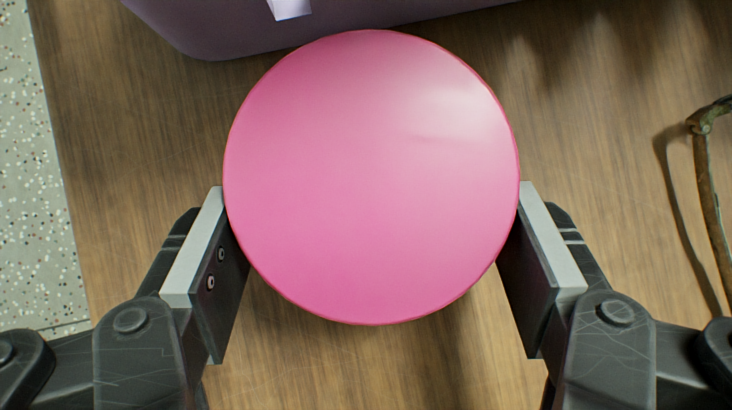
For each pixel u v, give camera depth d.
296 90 0.095
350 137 0.095
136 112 0.146
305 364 0.146
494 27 0.148
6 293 0.938
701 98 0.148
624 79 0.148
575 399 0.057
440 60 0.095
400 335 0.146
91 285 0.146
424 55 0.095
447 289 0.094
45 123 0.942
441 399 0.146
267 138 0.094
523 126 0.147
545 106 0.148
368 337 0.146
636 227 0.147
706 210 0.139
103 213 0.146
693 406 0.071
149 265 0.146
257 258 0.094
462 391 0.146
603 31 0.148
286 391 0.146
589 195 0.147
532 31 0.148
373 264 0.094
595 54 0.148
